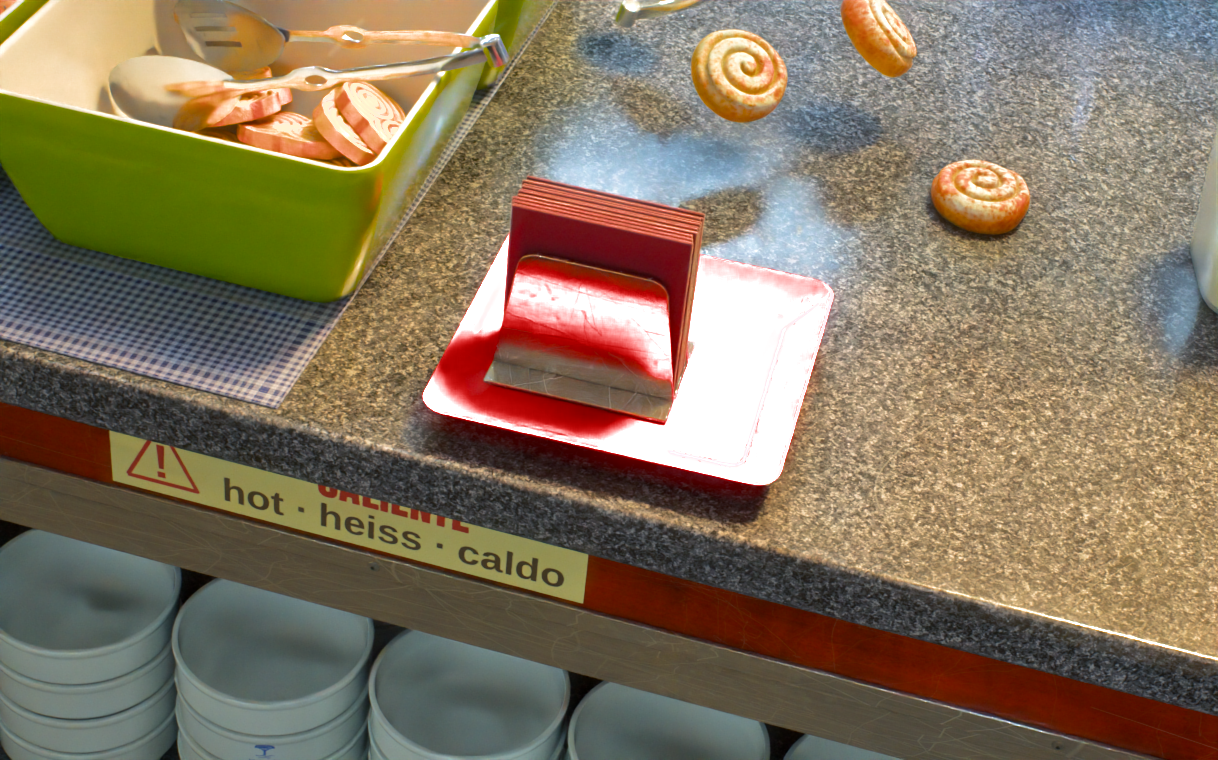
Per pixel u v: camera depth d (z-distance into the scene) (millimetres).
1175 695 1164
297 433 1209
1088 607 1168
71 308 1267
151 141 1220
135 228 1277
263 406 1219
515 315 1242
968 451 1263
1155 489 1256
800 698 1274
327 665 1472
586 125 1502
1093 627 1156
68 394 1234
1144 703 1213
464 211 1399
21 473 1320
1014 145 1550
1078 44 1686
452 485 1203
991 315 1377
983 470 1251
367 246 1258
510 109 1507
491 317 1290
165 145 1219
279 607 1485
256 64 1425
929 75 1618
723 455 1226
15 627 1459
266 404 1218
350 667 1458
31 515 1344
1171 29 1726
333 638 1479
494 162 1450
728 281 1348
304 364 1251
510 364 1264
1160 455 1282
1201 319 1402
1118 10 1741
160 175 1235
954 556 1188
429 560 1283
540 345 1251
